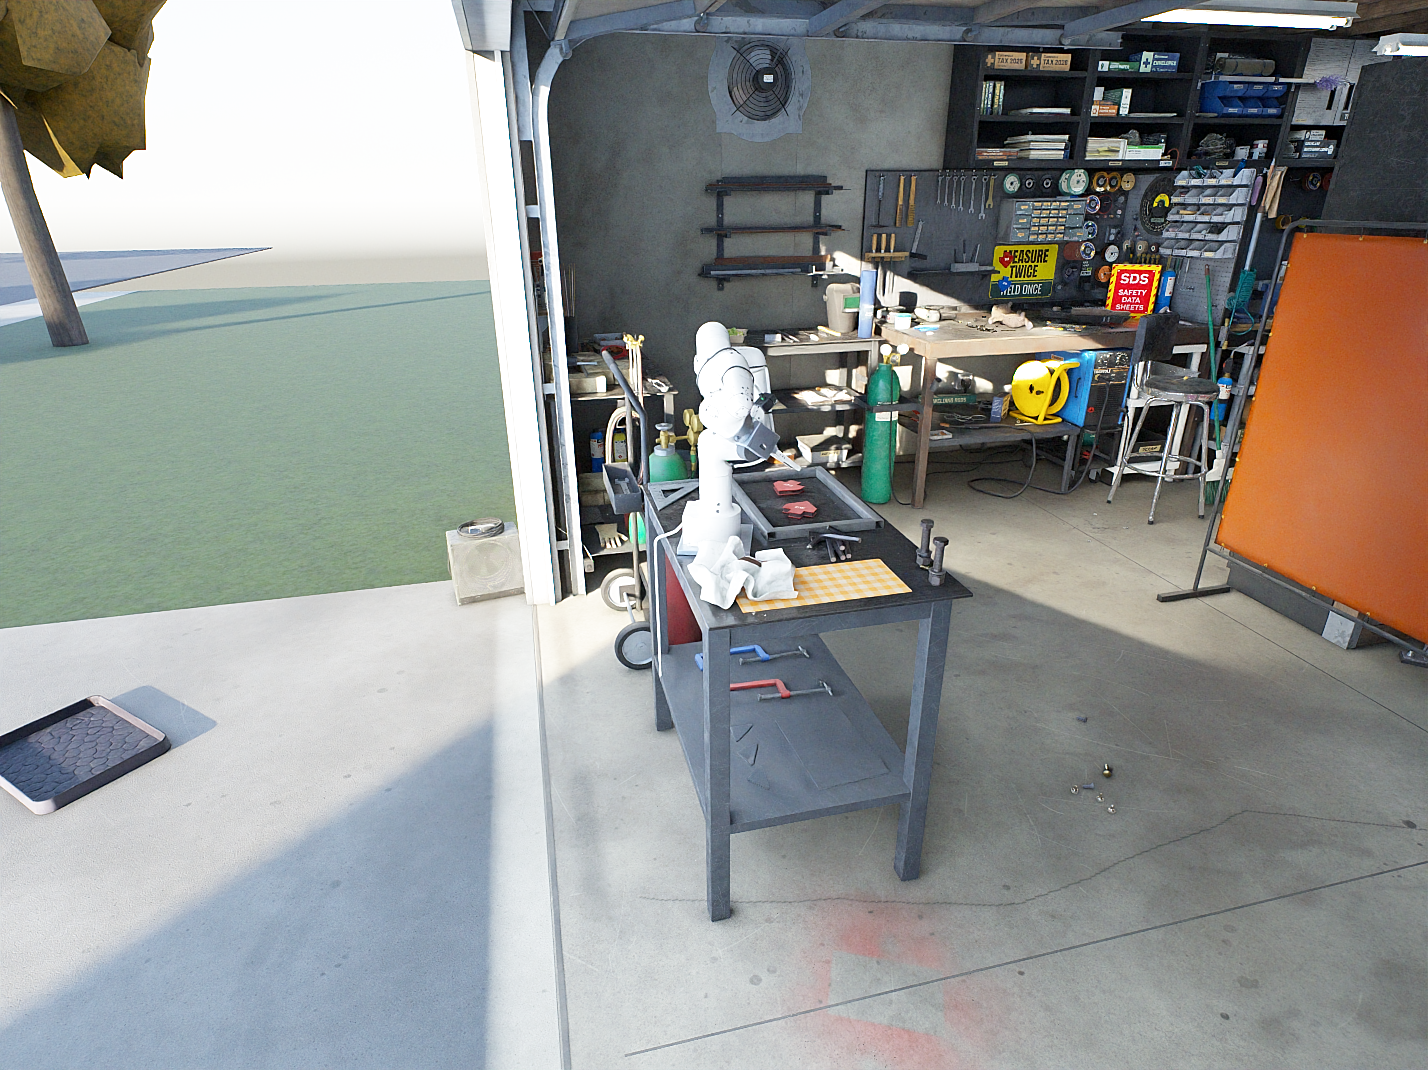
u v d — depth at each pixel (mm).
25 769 2523
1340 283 2783
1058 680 2945
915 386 5330
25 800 2364
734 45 4299
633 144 4368
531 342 3100
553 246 3033
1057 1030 1716
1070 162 4652
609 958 1888
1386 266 2631
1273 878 2090
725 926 1968
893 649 3155
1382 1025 1720
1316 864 2132
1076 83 4599
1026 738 2634
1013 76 4565
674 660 2539
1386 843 2198
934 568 1761
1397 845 2191
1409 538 2655
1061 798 2372
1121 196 5114
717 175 4531
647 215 4524
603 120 4289
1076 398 4666
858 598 1725
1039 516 4434
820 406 4671
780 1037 1707
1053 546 4057
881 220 4830
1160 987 1807
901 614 1759
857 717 2254
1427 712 2745
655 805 2360
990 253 5076
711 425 1724
